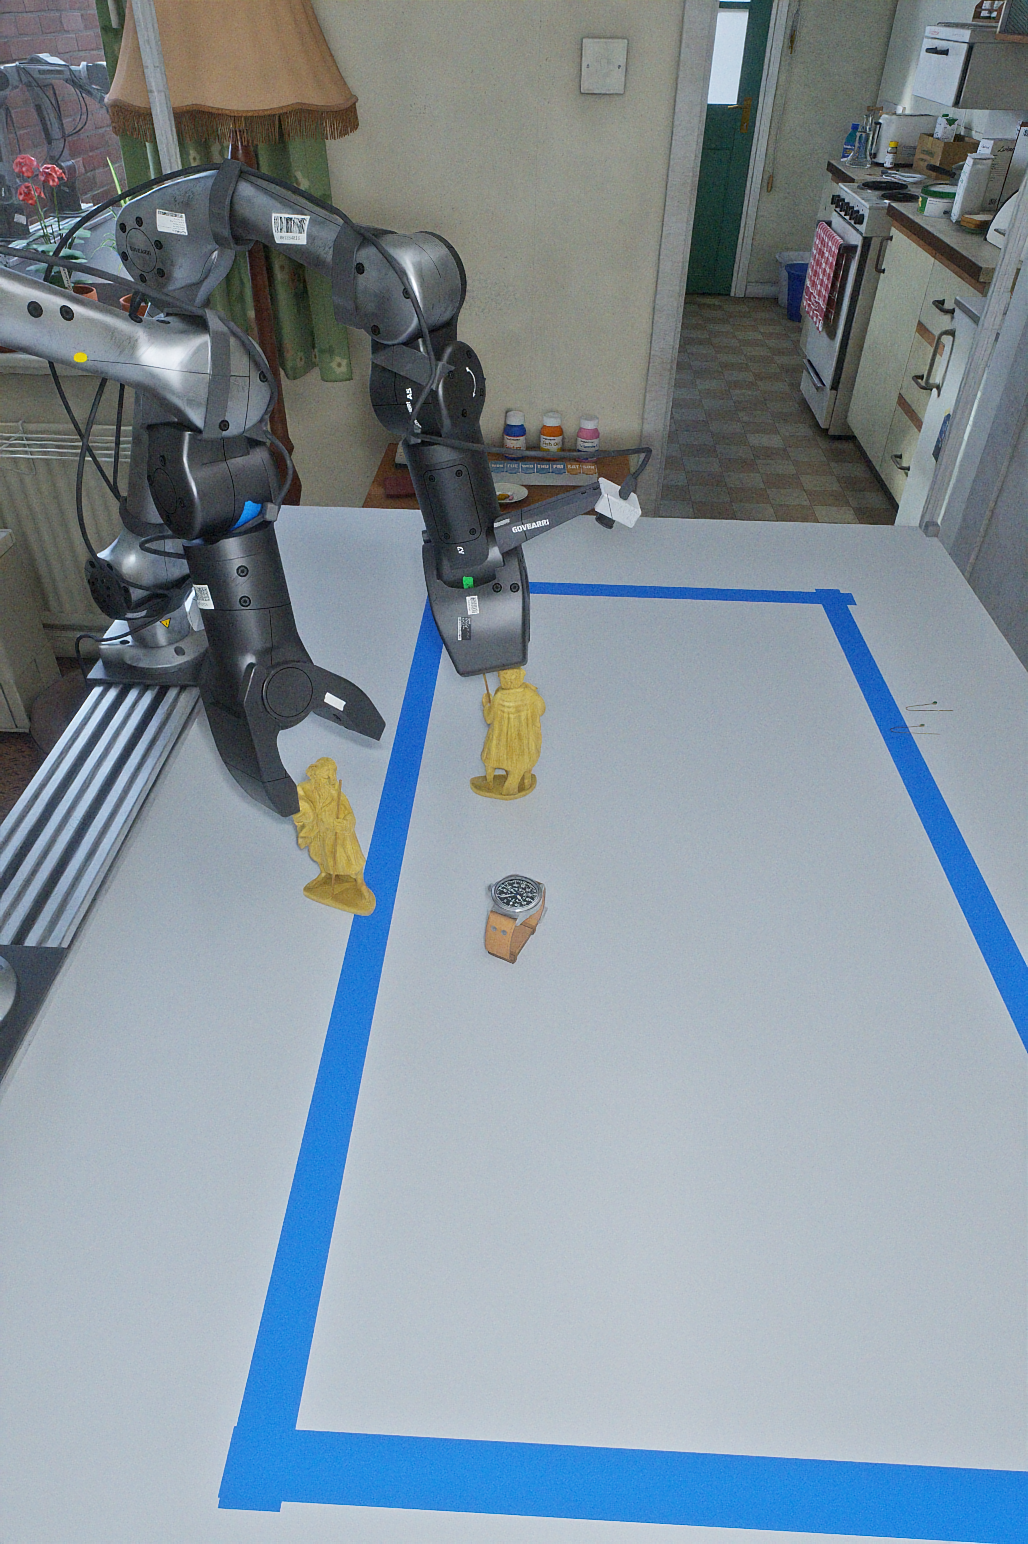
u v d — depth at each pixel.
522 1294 0.603
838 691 1.127
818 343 4.279
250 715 0.692
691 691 1.123
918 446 3.059
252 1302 0.597
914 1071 0.731
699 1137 0.687
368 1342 0.580
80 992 0.778
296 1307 0.595
